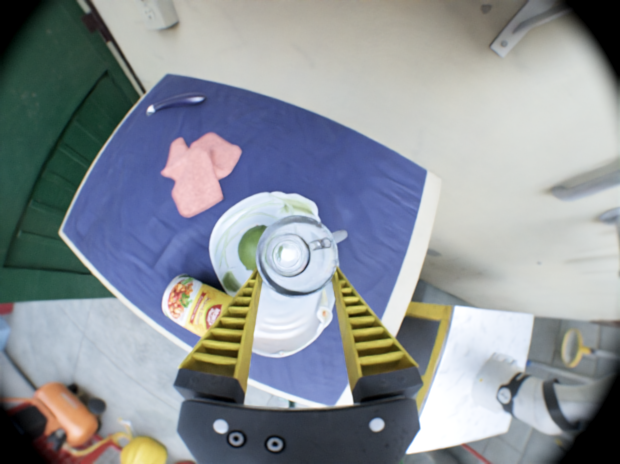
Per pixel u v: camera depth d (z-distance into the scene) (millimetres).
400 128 379
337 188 403
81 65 308
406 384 82
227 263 349
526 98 167
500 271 639
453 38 168
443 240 694
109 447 752
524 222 366
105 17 268
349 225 389
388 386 83
